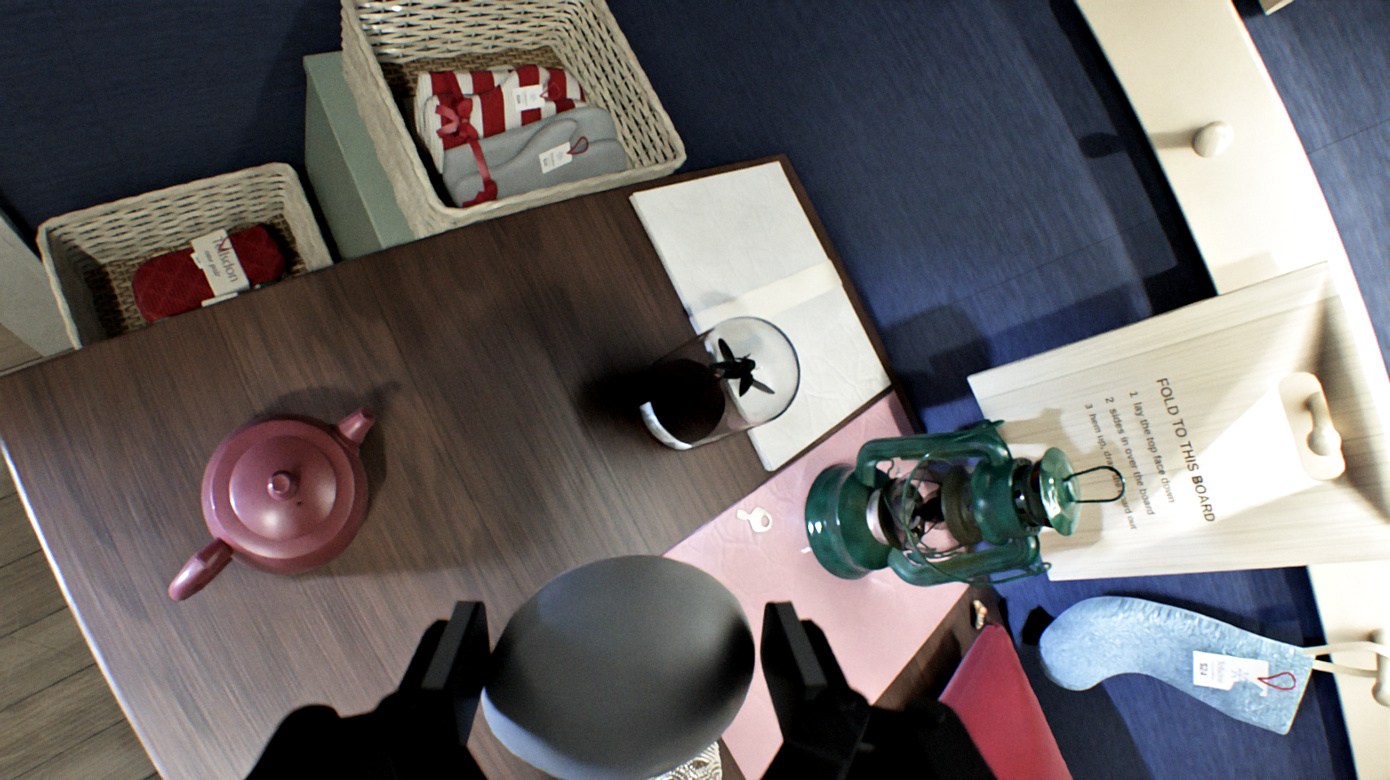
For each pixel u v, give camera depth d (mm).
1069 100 453
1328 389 340
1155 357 424
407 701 113
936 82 530
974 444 451
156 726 279
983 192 543
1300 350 346
